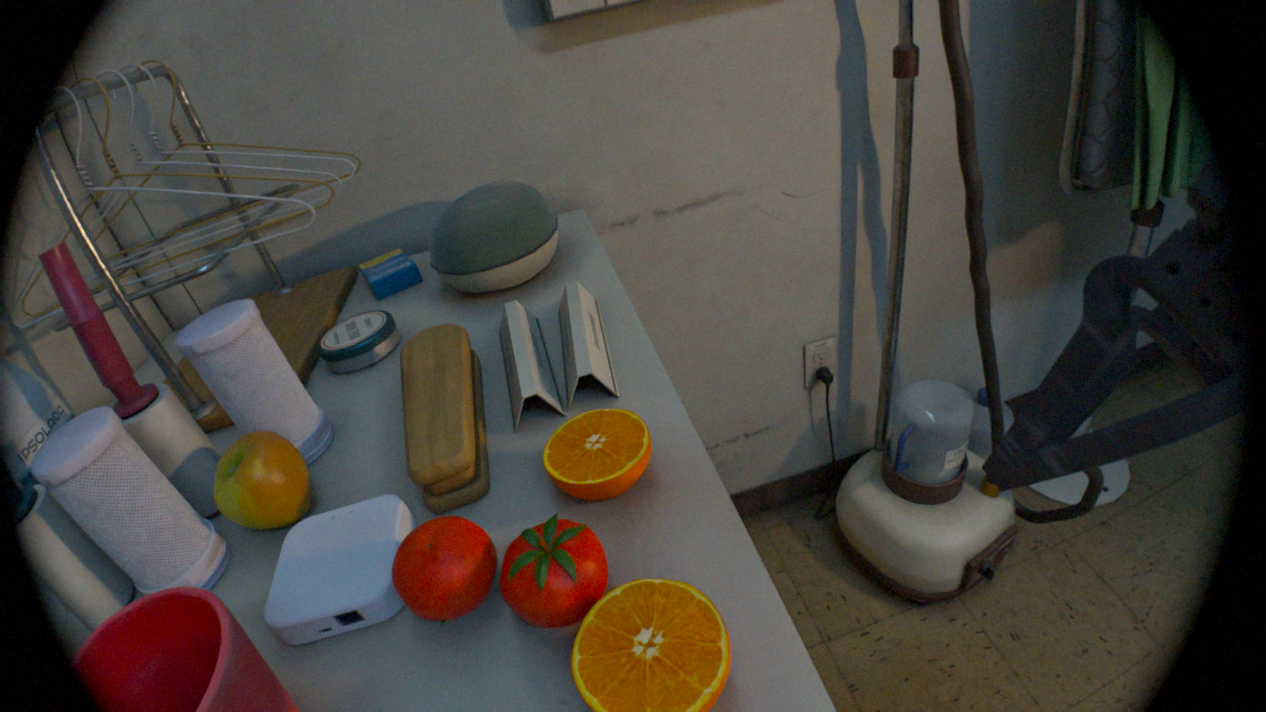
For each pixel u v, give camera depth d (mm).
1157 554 1013
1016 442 160
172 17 604
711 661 226
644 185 868
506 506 367
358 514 356
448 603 275
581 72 761
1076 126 779
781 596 1177
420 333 511
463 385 423
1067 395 145
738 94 822
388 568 314
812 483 1350
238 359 389
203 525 361
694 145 851
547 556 275
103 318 345
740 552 303
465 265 594
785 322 1072
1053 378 147
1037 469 154
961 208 1016
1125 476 1179
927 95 881
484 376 505
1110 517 1121
